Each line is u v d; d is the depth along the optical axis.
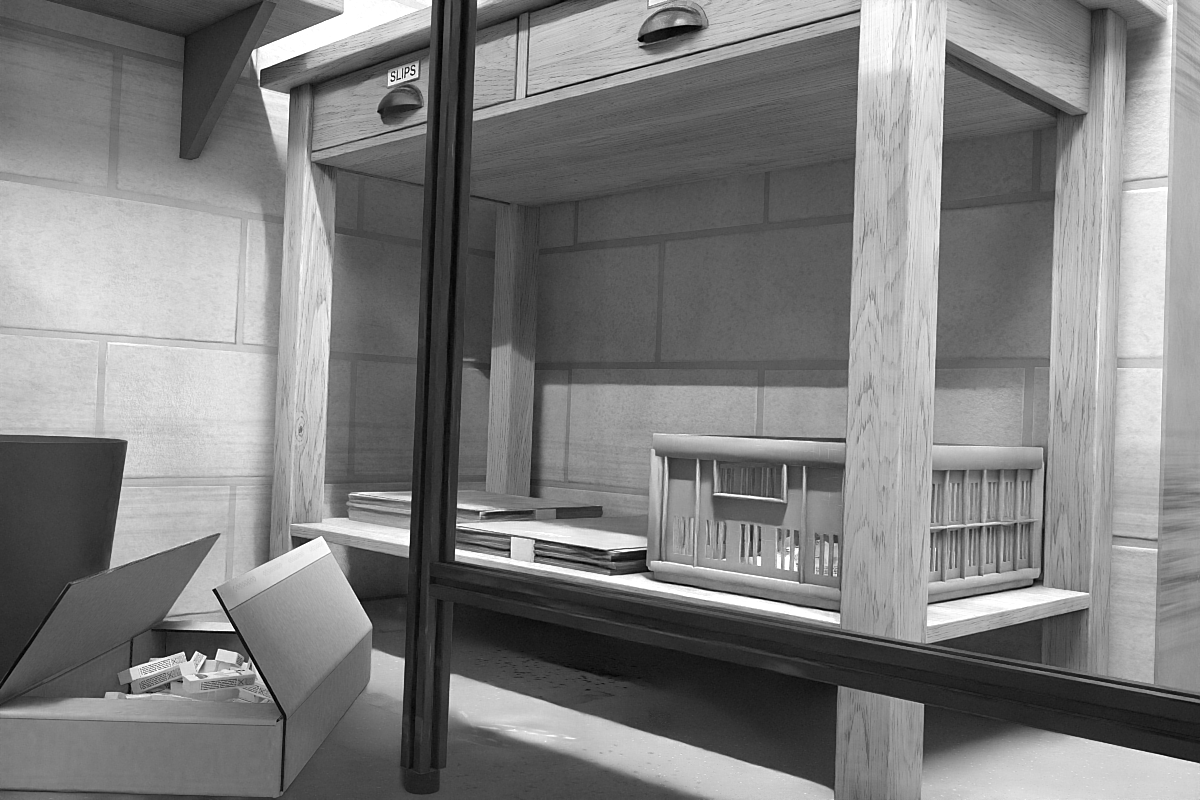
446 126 1.075
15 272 1.688
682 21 1.248
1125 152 1.460
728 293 1.908
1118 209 1.404
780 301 1.833
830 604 1.159
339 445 2.079
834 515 1.160
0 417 1.676
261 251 1.965
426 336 1.085
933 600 1.231
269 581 1.202
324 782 1.093
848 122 1.469
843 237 1.755
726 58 1.230
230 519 1.933
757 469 1.471
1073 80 1.355
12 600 1.399
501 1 1.435
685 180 1.863
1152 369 1.427
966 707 0.704
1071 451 1.385
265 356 1.973
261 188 1.965
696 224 1.965
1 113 1.672
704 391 1.936
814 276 1.789
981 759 1.251
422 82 1.620
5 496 1.386
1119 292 1.459
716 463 1.264
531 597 0.981
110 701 1.086
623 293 2.081
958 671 0.708
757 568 1.226
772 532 1.214
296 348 1.816
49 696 1.166
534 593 0.968
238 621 1.061
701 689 1.528
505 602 0.992
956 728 1.377
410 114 1.637
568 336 2.179
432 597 1.062
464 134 1.090
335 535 1.718
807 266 1.799
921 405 1.078
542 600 0.972
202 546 1.435
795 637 0.790
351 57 1.686
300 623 1.225
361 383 2.111
